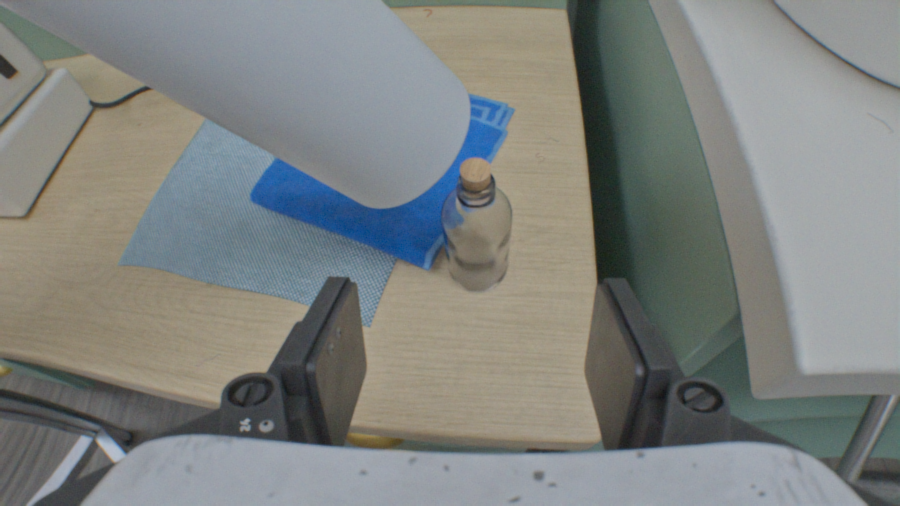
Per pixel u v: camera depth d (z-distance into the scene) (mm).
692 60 232
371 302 307
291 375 88
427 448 681
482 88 405
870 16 182
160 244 343
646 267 323
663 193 291
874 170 169
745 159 179
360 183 181
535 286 307
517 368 280
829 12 198
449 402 272
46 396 1048
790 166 172
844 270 146
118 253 344
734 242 189
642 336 93
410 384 279
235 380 85
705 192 223
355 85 145
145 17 96
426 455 52
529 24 455
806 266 148
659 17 281
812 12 208
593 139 537
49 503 61
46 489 797
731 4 240
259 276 322
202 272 327
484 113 382
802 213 160
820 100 194
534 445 276
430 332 295
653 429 81
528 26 453
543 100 394
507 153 365
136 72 114
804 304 141
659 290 292
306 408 88
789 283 146
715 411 76
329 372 98
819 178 168
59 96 396
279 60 125
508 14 467
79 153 419
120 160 403
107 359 295
